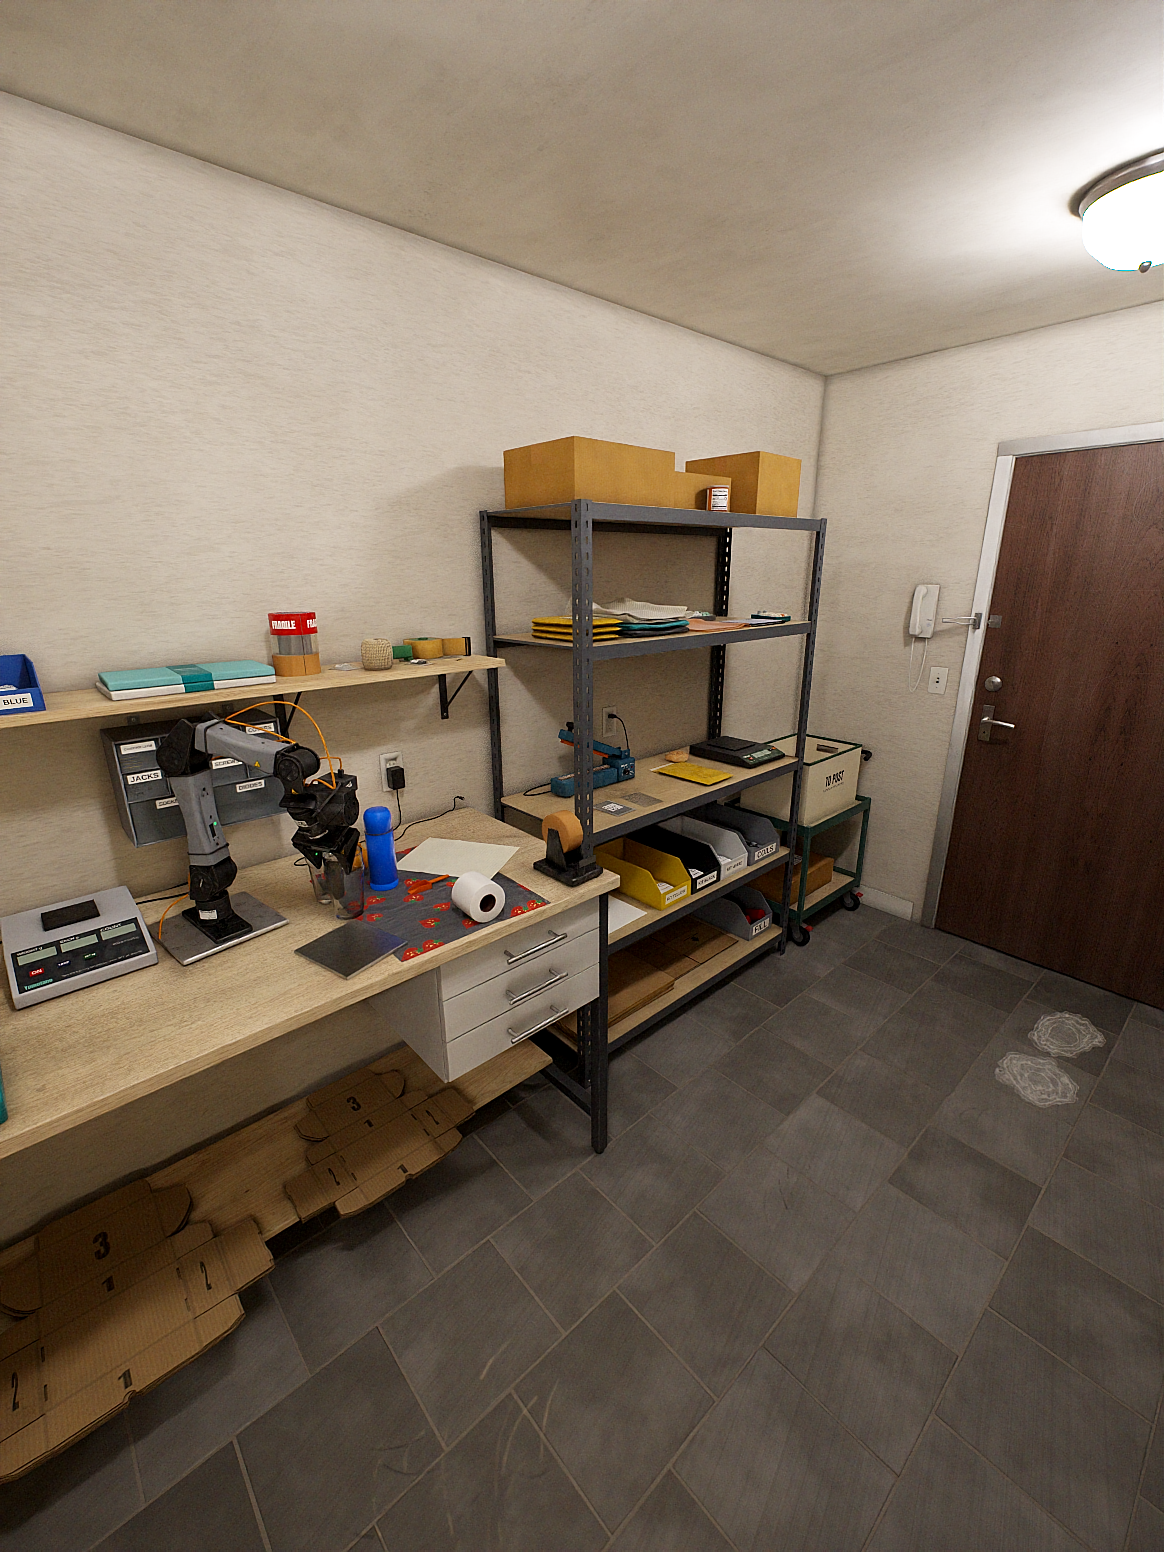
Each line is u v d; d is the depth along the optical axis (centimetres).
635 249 176.7
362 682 158.5
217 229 140.9
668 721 276.9
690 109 122.8
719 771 244.9
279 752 124.7
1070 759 259.0
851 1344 146.3
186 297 140.0
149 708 130.5
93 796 148.4
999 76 115.2
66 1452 129.6
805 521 231.6
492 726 214.6
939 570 279.4
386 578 182.4
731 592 286.2
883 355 267.8
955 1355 144.1
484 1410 135.5
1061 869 269.1
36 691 120.0
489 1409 135.7
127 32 104.1
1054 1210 176.3
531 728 228.5
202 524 150.9
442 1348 146.3
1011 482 255.3
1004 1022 249.0
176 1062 104.8
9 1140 91.3
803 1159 192.1
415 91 117.6
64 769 143.8
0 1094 94.0
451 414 184.5
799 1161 191.4
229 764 151.0
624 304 213.5
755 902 295.4
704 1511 120.8
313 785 130.5
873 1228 172.0
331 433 164.9
